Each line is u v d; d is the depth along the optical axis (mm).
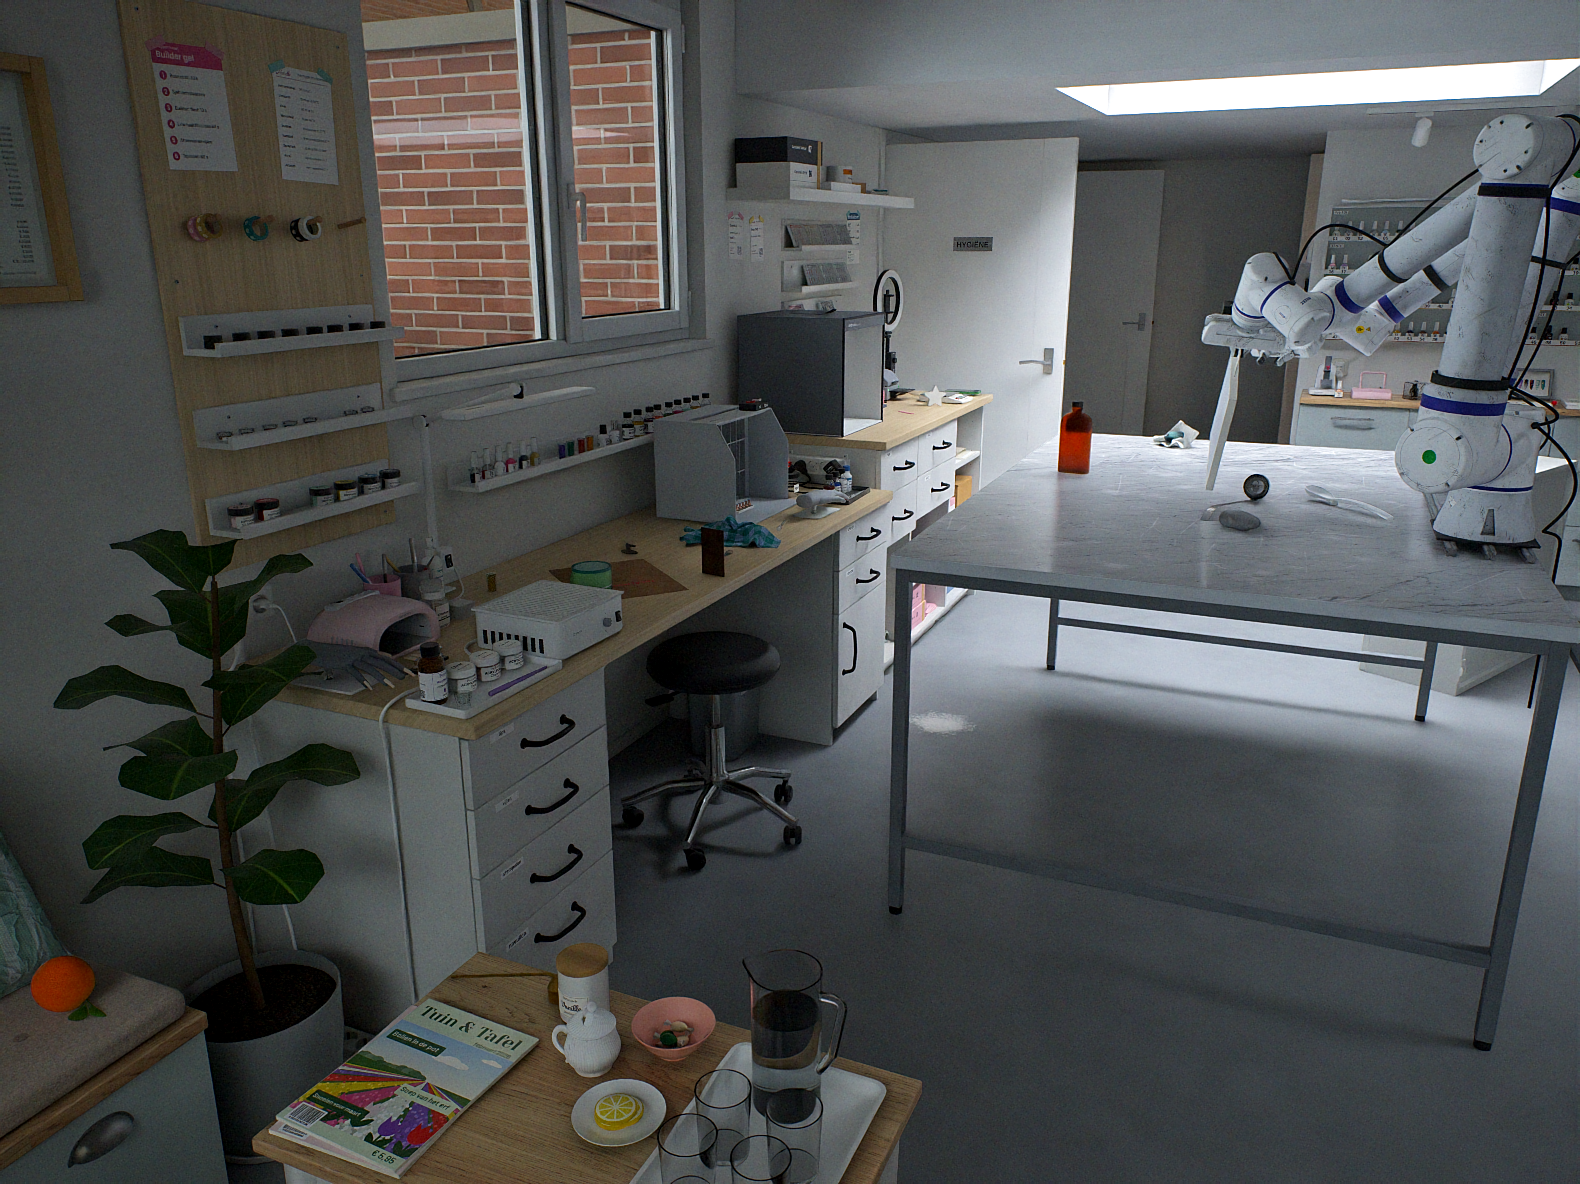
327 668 2262
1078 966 2669
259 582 1994
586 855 2495
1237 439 7825
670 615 2673
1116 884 2619
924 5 3688
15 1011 1805
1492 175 2322
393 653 2400
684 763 3705
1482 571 2480
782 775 3429
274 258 2344
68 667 2062
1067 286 5118
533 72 3166
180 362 2179
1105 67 3522
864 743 3848
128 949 2237
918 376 5520
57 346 1979
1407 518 2949
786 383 4099
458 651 2441
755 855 3151
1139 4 3442
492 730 2120
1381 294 2749
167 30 2082
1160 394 7951
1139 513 3011
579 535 3395
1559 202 2858
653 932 2803
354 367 2568
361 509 2635
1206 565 2531
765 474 3832
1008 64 3631
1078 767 3671
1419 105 4466
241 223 2265
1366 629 2273
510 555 3167
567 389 2769
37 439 1967
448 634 2546
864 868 3085
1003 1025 2470
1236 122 5081
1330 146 5526
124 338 2087
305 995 2185
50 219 1918
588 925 2536
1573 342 5272
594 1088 1599
